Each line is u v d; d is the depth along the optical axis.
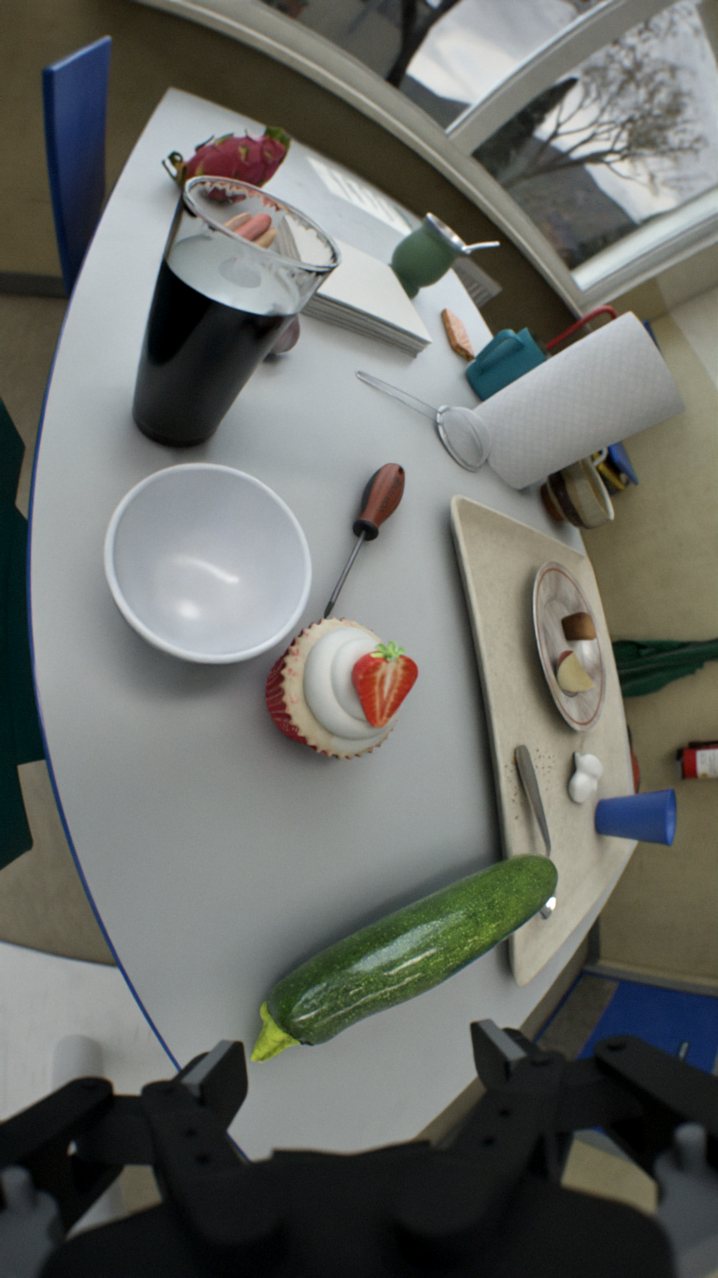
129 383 0.168
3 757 0.204
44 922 0.512
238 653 0.135
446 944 0.167
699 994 1.207
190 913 0.146
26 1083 0.333
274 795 0.188
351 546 0.253
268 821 0.183
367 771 0.227
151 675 0.161
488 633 0.331
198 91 0.268
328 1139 0.139
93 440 0.154
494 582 0.355
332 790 0.210
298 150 0.380
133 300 0.171
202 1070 0.063
